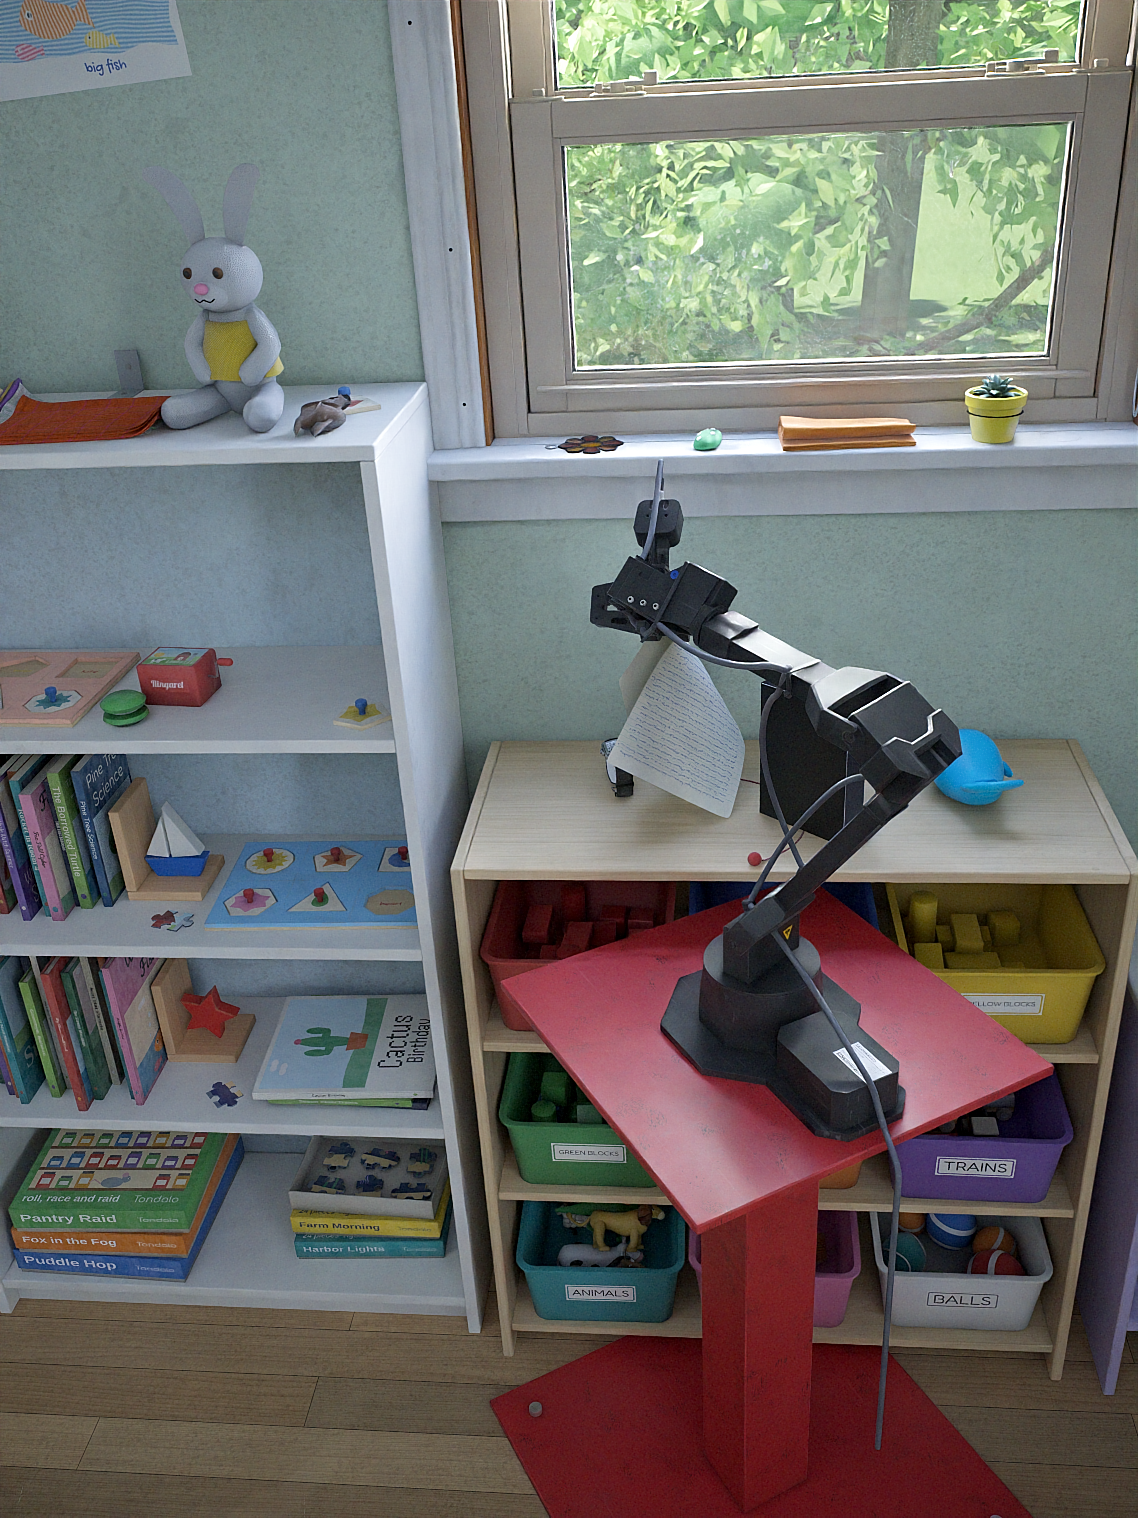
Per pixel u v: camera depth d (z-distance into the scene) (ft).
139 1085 6.415
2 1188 6.973
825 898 5.590
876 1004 4.970
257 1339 6.842
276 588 6.079
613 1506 5.926
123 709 5.472
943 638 5.994
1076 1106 5.918
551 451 5.640
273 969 7.074
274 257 5.502
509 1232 6.543
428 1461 6.204
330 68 5.163
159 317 5.655
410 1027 6.685
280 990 7.134
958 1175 5.930
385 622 5.060
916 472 5.615
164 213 5.462
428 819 5.623
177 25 5.140
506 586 6.067
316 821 6.629
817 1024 4.611
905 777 3.955
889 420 5.541
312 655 6.089
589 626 6.120
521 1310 6.675
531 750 6.248
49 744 5.454
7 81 5.285
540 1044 5.793
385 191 5.348
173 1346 6.830
